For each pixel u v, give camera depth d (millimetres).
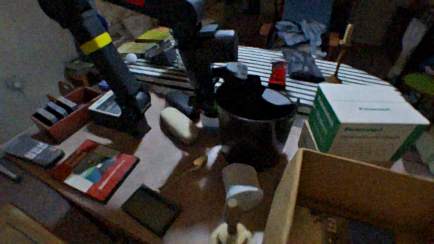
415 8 2470
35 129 1651
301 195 416
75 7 362
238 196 371
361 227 356
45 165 484
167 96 671
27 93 1545
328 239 344
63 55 1730
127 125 551
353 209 384
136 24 1745
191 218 404
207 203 429
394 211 345
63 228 1067
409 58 1922
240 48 907
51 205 1171
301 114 597
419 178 284
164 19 355
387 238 339
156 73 751
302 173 374
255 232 380
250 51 879
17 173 1358
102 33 424
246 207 401
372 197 345
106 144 564
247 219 400
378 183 320
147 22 1848
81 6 381
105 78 463
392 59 2606
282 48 1894
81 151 527
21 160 524
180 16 334
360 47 2990
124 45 936
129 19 1708
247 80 504
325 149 385
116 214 410
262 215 405
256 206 420
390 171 296
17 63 1439
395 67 2118
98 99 641
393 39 2583
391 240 336
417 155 1375
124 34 1791
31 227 387
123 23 1702
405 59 1941
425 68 1484
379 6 2756
